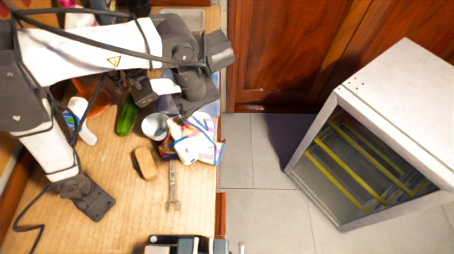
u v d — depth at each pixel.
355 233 1.445
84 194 0.635
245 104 1.899
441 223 1.469
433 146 0.778
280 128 1.793
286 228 1.461
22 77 0.301
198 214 0.635
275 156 1.686
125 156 0.716
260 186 1.585
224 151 1.707
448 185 0.725
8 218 0.618
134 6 0.972
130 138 0.745
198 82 0.490
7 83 0.298
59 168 0.506
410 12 1.215
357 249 1.404
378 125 0.817
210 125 0.702
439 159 0.758
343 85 0.905
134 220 0.629
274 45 1.410
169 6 1.054
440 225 1.463
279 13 1.233
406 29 1.300
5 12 0.606
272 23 1.284
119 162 0.707
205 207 0.644
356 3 1.168
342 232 1.417
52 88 0.775
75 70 0.349
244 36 1.347
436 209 1.508
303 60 1.506
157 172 0.663
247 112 1.865
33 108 0.342
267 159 1.676
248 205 1.527
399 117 0.831
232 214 1.502
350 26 1.279
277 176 1.617
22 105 0.331
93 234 0.614
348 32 1.311
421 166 0.764
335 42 1.370
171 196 0.651
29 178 0.685
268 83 1.699
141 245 0.601
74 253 0.593
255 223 1.475
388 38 1.352
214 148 0.687
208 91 0.550
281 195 1.556
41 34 0.323
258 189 1.576
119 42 0.349
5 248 0.599
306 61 1.513
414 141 0.794
